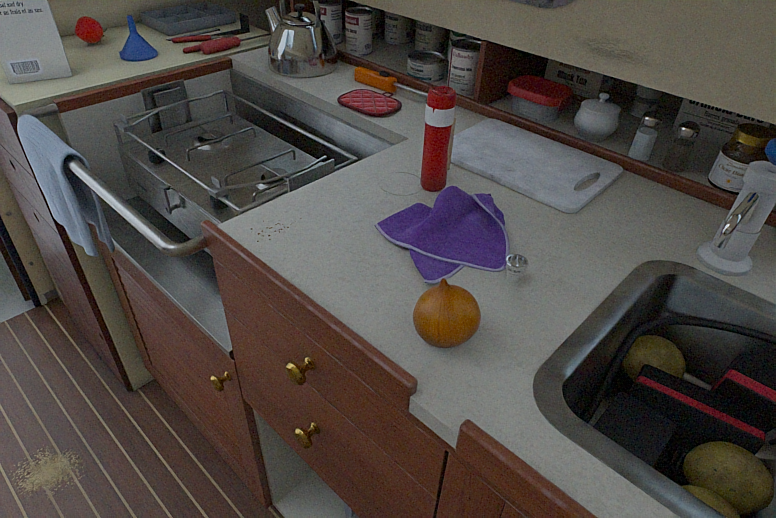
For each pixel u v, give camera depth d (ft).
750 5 2.300
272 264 2.270
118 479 4.565
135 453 4.758
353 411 2.166
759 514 1.951
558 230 2.539
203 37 4.522
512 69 3.711
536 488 1.480
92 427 4.946
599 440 1.654
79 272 4.294
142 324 4.421
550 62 3.812
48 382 5.322
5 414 5.020
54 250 4.546
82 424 4.967
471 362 1.887
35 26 3.566
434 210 2.412
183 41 4.492
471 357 1.905
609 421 2.071
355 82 3.933
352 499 2.637
